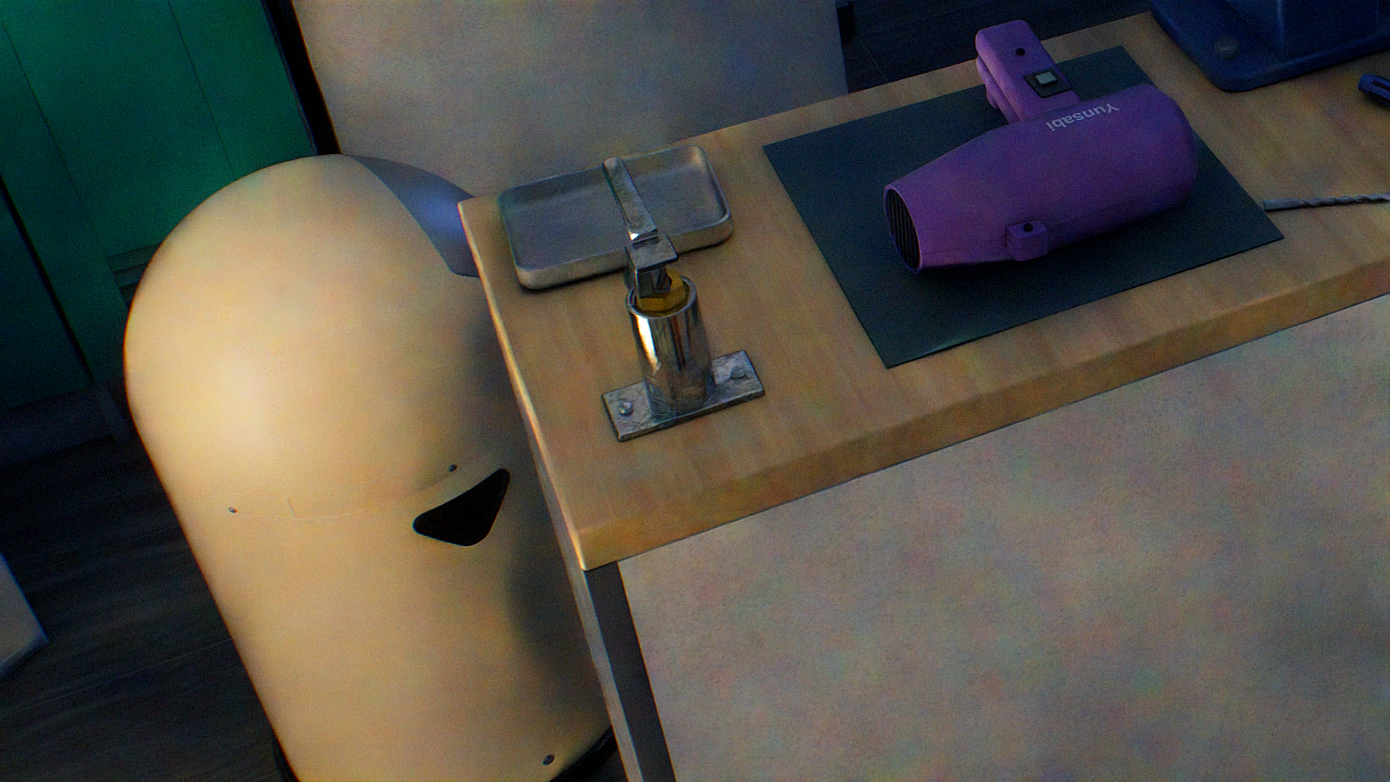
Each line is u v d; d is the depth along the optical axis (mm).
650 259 1071
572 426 1124
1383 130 1344
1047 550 1243
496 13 2304
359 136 2309
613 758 2020
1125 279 1220
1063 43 1425
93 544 2244
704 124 2514
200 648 2130
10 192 2128
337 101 2273
